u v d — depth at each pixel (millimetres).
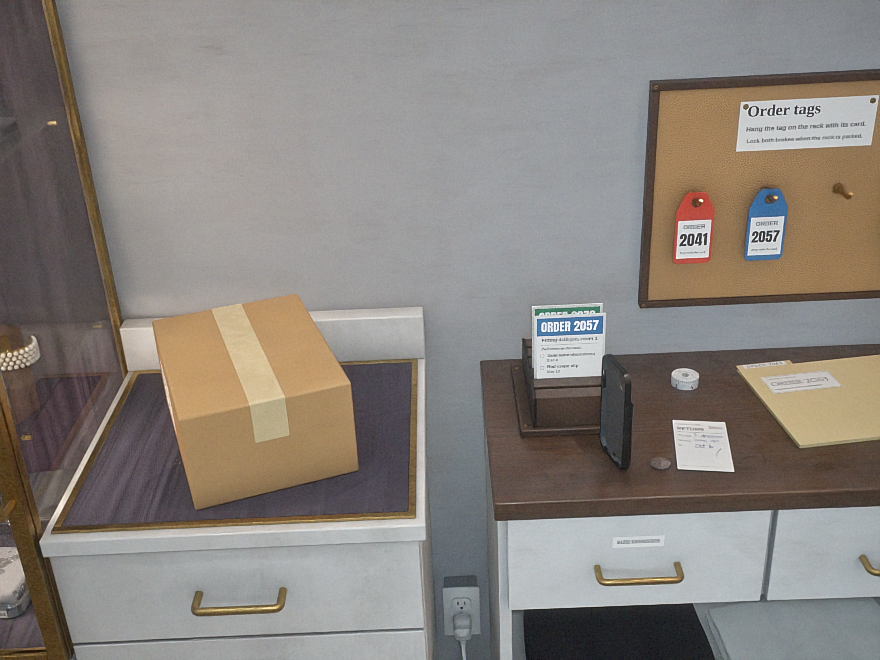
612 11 1463
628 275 1652
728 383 1607
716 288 1644
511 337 1701
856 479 1372
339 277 1647
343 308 1673
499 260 1637
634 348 1713
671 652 1688
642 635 1724
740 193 1571
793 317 1690
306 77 1500
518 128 1539
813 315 1688
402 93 1513
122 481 1388
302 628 1373
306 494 1343
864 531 1393
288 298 1554
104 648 1385
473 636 2002
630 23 1471
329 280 1650
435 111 1525
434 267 1641
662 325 1694
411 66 1495
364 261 1635
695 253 1587
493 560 1620
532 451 1462
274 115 1526
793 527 1389
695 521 1383
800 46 1489
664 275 1633
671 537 1395
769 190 1542
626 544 1399
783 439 1463
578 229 1614
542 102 1521
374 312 1647
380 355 1661
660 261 1621
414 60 1491
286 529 1287
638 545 1400
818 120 1520
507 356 1717
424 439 1456
